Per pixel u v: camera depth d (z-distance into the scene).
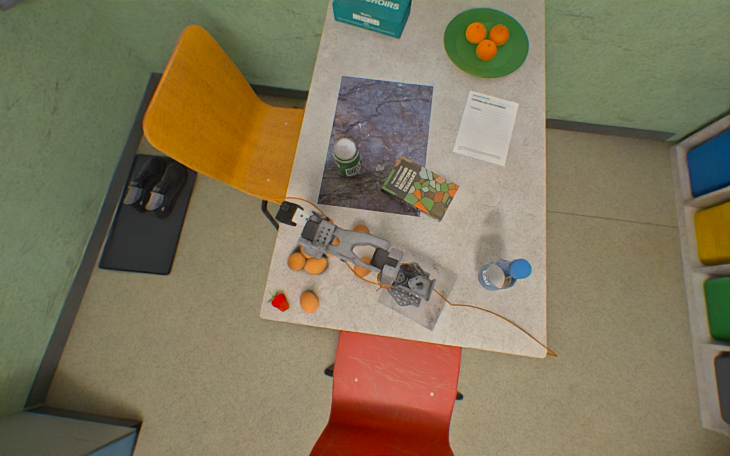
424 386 1.018
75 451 1.087
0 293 1.198
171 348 1.467
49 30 1.248
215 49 1.019
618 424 1.388
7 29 1.119
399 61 1.000
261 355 1.459
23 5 1.156
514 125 0.941
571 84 1.448
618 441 1.371
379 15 0.972
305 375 1.438
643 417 1.396
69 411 1.381
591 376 1.439
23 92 1.189
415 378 1.025
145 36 1.514
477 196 0.882
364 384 1.020
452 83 0.979
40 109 1.252
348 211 0.870
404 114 0.948
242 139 1.186
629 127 1.682
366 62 0.999
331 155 0.912
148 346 1.469
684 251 1.574
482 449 1.362
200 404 1.406
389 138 0.927
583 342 1.477
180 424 1.385
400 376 1.026
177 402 1.408
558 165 1.713
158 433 1.376
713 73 1.291
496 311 0.801
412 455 0.859
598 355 1.462
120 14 1.406
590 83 1.428
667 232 1.616
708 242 1.504
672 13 1.083
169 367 1.445
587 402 1.411
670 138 1.724
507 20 1.021
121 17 1.421
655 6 1.068
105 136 1.541
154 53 1.620
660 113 1.551
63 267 1.420
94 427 1.271
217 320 1.499
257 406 1.404
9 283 1.222
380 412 0.992
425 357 1.041
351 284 0.818
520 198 0.880
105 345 1.469
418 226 0.859
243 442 1.368
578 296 1.532
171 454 1.355
